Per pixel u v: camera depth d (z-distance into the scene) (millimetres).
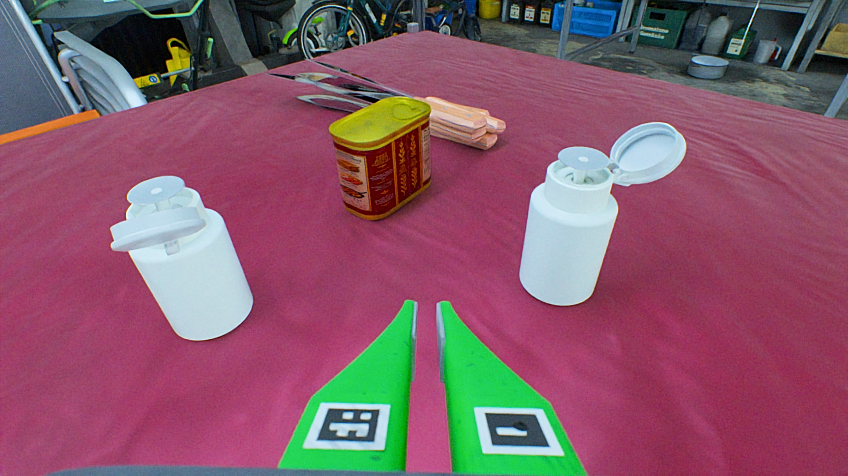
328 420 74
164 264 258
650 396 261
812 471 225
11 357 296
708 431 243
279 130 575
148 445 245
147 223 209
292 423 253
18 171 505
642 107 604
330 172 484
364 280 346
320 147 533
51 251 386
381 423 74
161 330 311
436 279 345
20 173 501
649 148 287
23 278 359
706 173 461
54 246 392
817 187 434
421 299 328
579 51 2951
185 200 278
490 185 454
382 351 106
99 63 863
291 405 263
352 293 335
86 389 275
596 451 236
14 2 1001
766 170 462
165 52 3304
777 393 260
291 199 443
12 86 1028
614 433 244
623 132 543
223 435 249
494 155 505
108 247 388
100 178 487
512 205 424
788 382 266
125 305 332
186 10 2912
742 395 260
